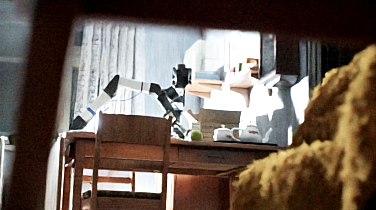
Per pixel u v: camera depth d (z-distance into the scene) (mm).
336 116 1746
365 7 691
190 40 5956
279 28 669
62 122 5681
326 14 681
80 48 5827
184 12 655
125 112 5844
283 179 1616
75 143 3684
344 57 4992
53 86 598
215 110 4331
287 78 3917
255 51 4653
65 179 4253
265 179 1728
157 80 5820
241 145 3830
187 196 4582
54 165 3840
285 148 3891
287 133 4022
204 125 4355
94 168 3515
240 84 4611
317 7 681
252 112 4619
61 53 600
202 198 4605
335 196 1440
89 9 638
